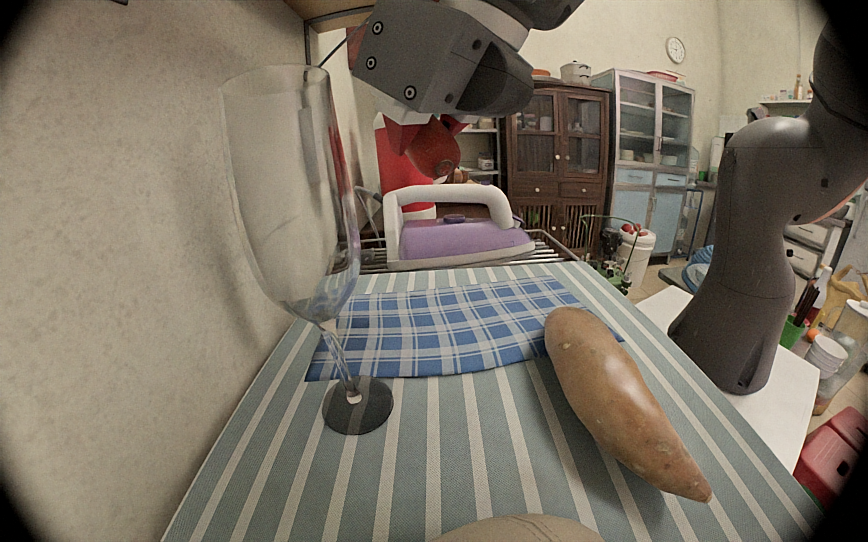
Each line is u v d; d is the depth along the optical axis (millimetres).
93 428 67
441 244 432
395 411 180
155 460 99
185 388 145
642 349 197
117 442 78
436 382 205
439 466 137
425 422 170
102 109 78
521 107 169
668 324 430
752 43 928
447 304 310
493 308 293
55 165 58
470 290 336
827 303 413
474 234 439
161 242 139
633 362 134
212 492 106
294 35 301
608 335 155
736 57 1162
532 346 228
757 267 211
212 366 179
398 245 435
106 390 82
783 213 166
